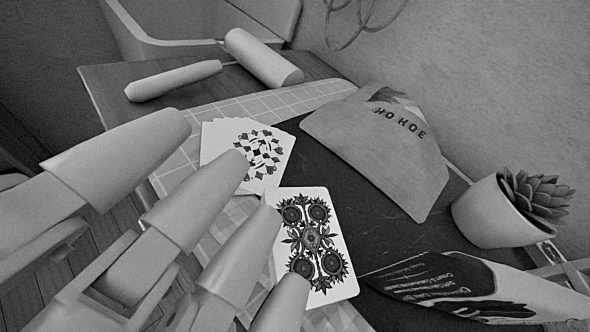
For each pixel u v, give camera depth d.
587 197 0.280
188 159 0.166
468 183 0.305
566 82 0.252
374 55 0.428
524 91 0.287
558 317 0.105
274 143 0.206
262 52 0.305
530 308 0.105
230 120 0.206
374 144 0.218
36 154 0.583
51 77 0.569
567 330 0.156
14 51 0.476
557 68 0.253
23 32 0.465
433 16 0.327
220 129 0.194
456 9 0.302
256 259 0.051
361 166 0.218
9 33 0.448
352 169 0.223
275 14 0.532
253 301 0.118
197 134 0.186
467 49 0.315
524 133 0.307
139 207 0.807
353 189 0.205
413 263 0.104
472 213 0.202
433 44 0.345
